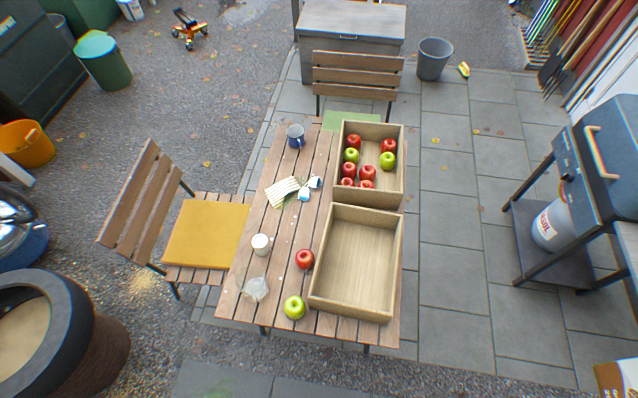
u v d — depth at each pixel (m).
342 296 1.187
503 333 1.818
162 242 2.106
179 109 2.761
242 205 1.695
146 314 1.867
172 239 1.590
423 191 2.325
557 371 1.718
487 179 2.381
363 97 1.943
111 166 2.435
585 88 2.551
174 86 2.918
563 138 1.600
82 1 3.053
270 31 3.381
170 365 1.728
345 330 1.135
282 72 3.027
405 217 2.211
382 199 1.334
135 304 1.896
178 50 3.203
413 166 2.448
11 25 2.290
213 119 2.699
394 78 1.839
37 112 2.557
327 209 1.395
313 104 2.800
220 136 2.599
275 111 2.758
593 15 2.538
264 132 2.624
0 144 2.353
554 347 1.781
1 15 2.221
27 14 2.385
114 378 1.678
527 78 2.993
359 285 1.209
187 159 2.473
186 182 2.359
